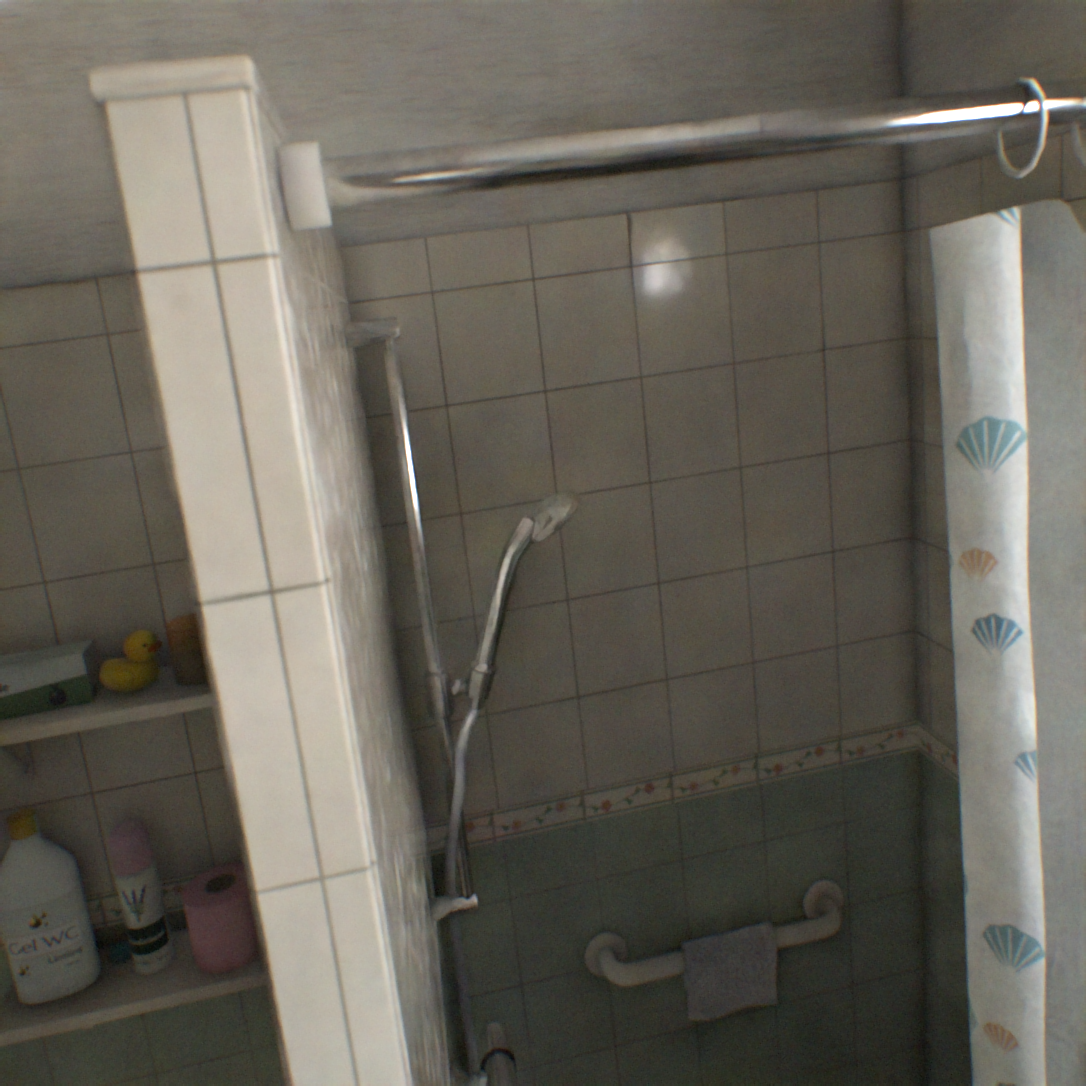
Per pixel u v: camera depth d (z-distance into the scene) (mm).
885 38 1365
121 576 1307
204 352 439
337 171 512
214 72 416
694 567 1457
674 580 1455
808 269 1401
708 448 1425
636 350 1378
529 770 1471
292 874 494
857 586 1514
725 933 1532
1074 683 694
